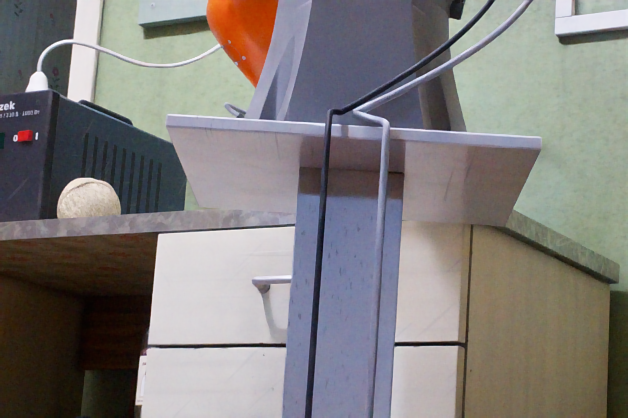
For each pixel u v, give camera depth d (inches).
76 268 92.34
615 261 86.48
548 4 92.02
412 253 71.95
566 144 89.49
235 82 102.45
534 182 89.99
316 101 57.23
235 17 86.28
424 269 71.46
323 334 58.83
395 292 59.11
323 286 59.21
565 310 79.91
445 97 60.22
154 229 80.14
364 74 57.41
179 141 57.85
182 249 78.67
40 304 99.04
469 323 70.64
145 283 95.87
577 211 88.26
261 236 76.41
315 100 57.23
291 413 58.23
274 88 60.43
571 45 90.69
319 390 58.39
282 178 62.36
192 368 76.80
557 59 90.95
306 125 55.86
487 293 72.37
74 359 101.49
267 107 60.19
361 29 57.77
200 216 78.83
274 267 75.63
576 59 90.33
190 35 105.22
